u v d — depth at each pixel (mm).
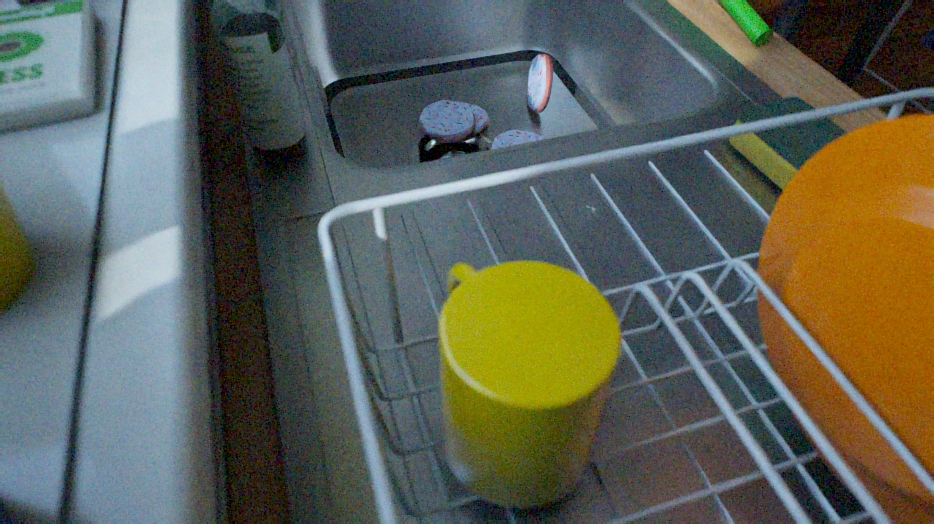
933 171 228
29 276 219
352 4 829
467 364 247
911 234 229
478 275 280
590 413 255
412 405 365
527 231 467
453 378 252
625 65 763
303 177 505
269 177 505
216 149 536
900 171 240
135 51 329
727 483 313
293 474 333
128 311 211
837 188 270
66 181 257
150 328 206
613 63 789
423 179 505
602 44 806
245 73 453
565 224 469
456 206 486
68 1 341
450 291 333
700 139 357
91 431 181
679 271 441
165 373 194
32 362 197
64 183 256
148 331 205
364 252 451
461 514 323
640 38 721
